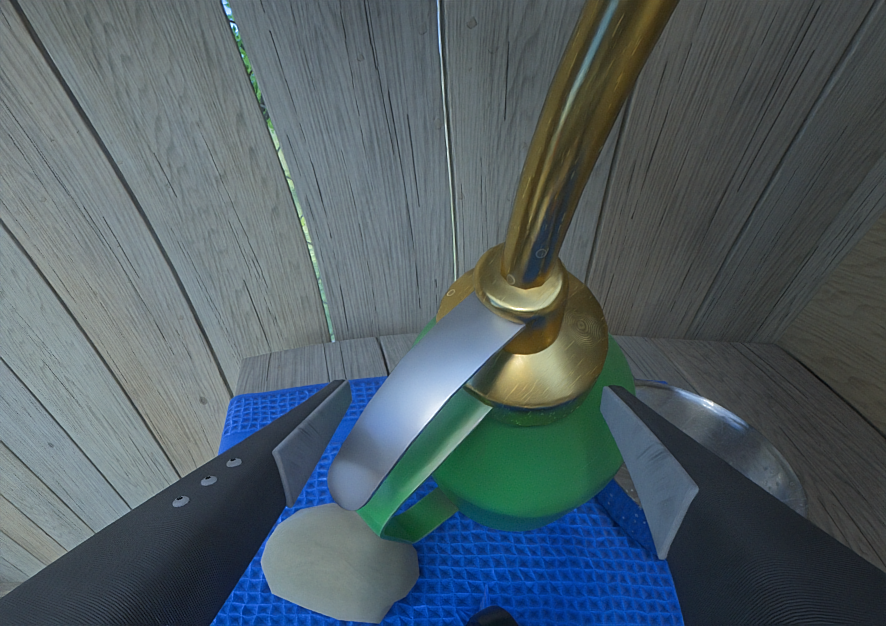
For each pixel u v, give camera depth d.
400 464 0.081
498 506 0.087
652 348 0.146
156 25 0.094
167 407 0.509
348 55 0.093
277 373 0.333
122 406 0.522
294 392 0.306
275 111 0.146
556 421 0.057
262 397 0.320
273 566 0.220
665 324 0.145
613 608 0.130
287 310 0.333
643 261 0.118
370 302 0.294
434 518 0.139
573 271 0.164
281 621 0.225
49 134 0.179
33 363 0.464
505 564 0.172
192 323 0.376
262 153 0.183
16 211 0.256
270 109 0.145
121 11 0.085
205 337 0.394
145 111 0.159
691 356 0.123
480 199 0.155
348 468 0.073
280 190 0.213
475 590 0.176
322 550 0.200
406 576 0.184
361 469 0.070
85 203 0.249
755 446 0.070
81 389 0.501
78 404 0.530
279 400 0.309
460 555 0.187
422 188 0.169
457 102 0.097
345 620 0.206
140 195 0.239
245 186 0.216
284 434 0.063
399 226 0.209
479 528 0.187
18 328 0.408
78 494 0.760
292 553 0.210
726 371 0.103
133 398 0.504
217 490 0.054
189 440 0.563
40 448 0.642
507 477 0.078
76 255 0.308
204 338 0.393
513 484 0.078
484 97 0.086
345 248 0.249
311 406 0.070
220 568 0.054
